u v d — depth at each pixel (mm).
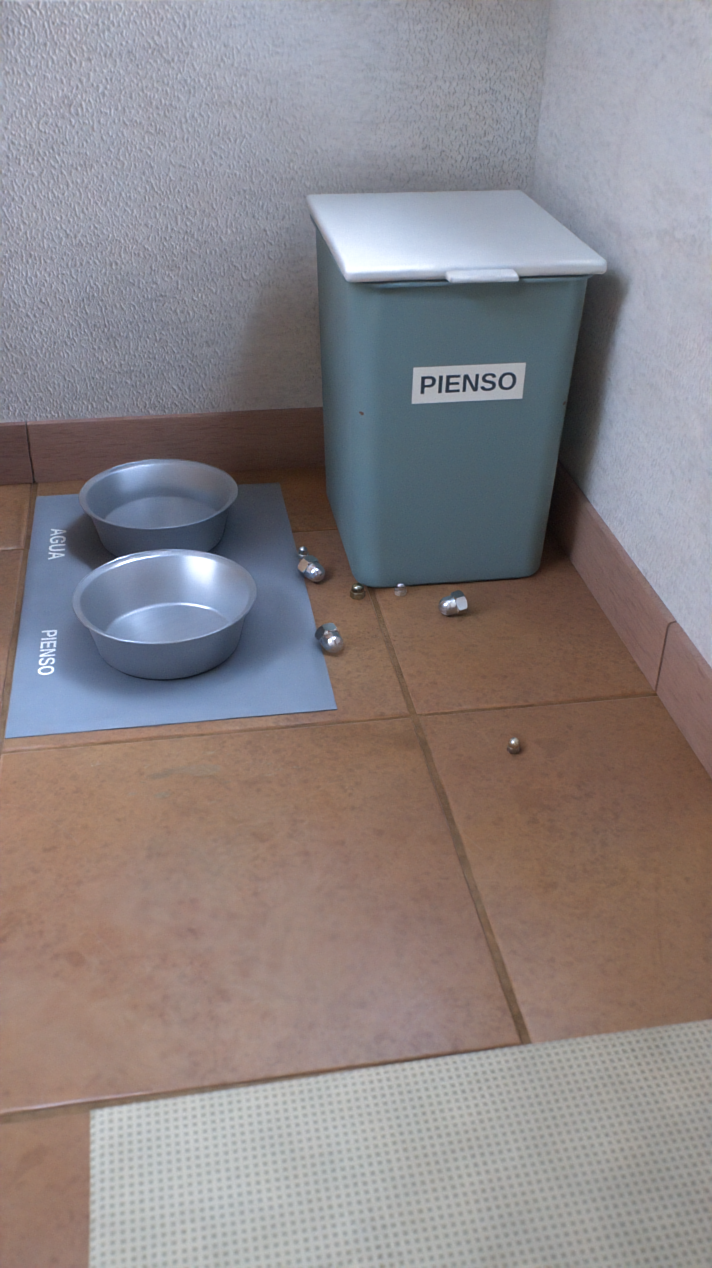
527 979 896
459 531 1343
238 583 1275
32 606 1322
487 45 1397
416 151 1449
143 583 1308
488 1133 780
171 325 1515
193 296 1500
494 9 1377
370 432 1257
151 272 1475
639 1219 731
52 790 1068
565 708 1186
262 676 1217
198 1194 741
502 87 1425
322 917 945
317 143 1425
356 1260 707
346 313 1218
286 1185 747
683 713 1145
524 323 1212
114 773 1090
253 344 1547
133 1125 781
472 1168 759
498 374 1239
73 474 1593
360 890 971
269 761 1108
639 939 931
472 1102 799
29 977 889
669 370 1138
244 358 1555
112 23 1320
